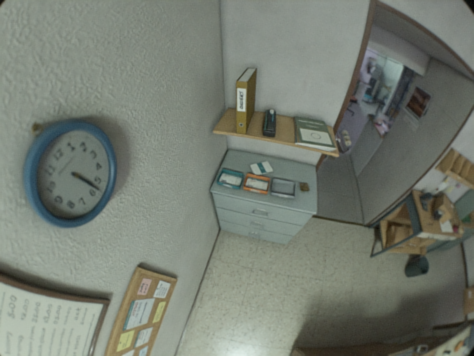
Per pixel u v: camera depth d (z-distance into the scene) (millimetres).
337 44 584
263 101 1013
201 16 485
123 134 369
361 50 545
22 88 94
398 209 1318
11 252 99
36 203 146
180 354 1002
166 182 632
